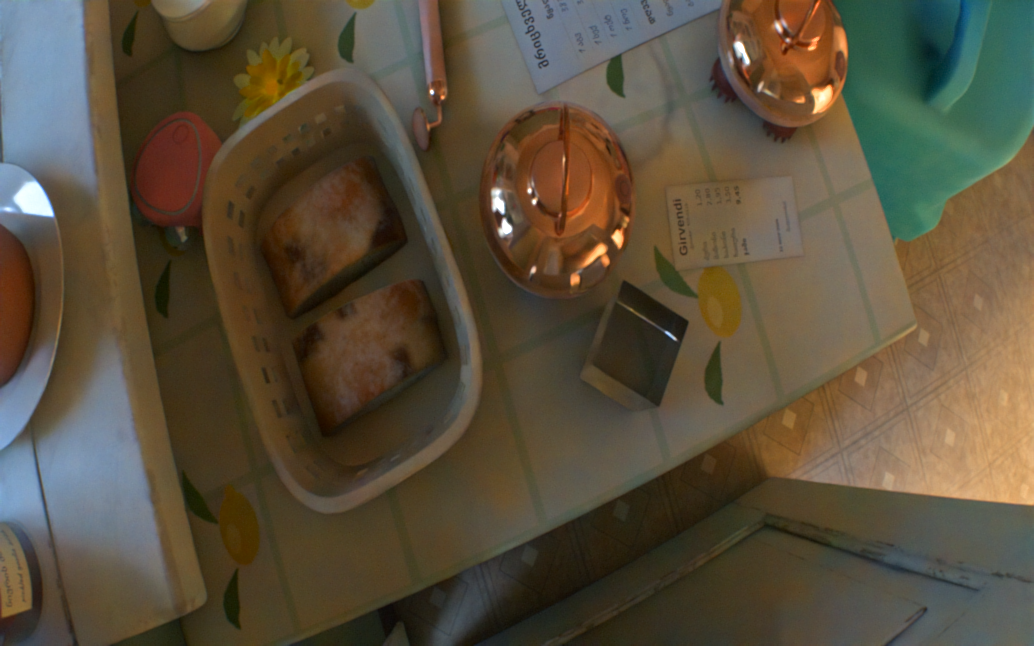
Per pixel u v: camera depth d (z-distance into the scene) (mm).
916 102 771
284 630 458
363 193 457
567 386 482
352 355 435
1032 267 1287
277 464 402
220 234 430
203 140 457
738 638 666
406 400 476
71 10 383
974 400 1249
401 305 447
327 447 467
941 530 588
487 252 491
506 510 472
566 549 1202
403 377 438
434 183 496
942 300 1271
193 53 505
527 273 417
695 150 504
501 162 415
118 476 350
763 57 429
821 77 428
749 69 437
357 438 472
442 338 481
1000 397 1251
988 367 1258
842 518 797
